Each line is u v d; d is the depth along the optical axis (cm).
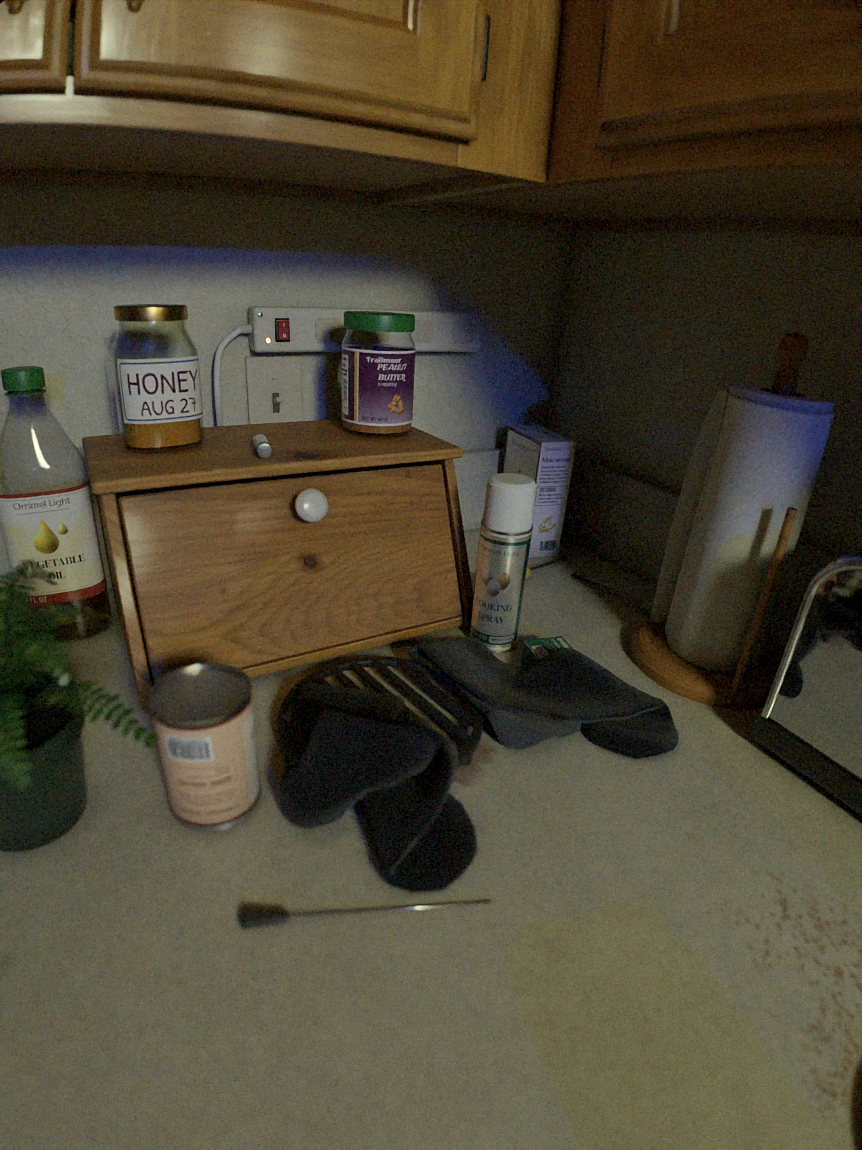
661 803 48.5
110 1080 27.8
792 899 40.3
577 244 89.2
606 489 91.2
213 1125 26.6
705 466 65.0
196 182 62.8
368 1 37.3
